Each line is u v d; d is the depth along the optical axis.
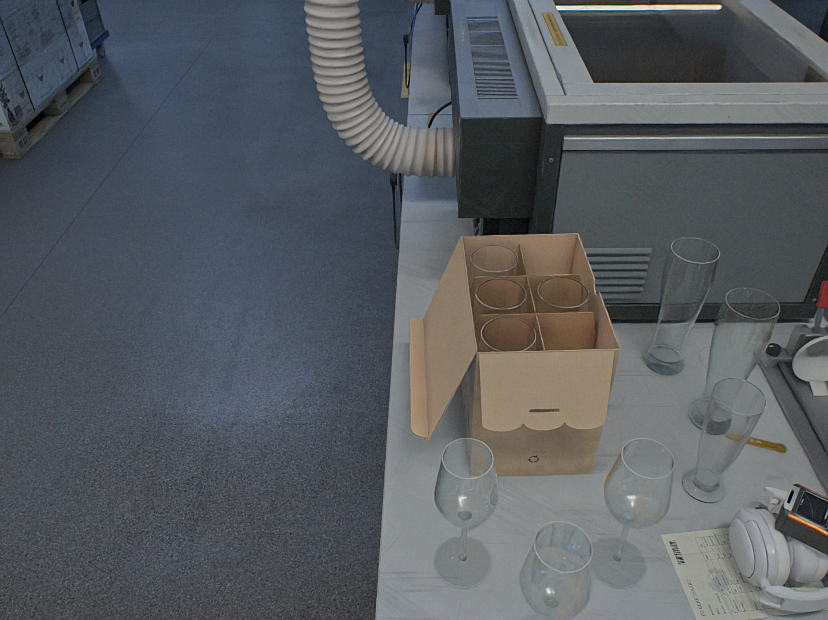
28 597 1.765
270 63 4.800
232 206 3.285
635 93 1.029
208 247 3.015
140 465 2.093
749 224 1.128
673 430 1.072
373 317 2.625
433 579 0.885
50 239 3.086
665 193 1.095
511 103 1.092
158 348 2.506
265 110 4.165
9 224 3.192
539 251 1.077
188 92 4.411
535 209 1.130
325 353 2.472
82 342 2.538
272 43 5.134
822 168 1.063
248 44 5.126
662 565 0.895
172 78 4.609
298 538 1.891
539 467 0.996
